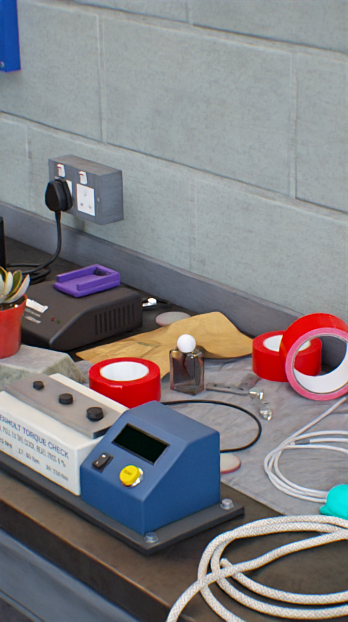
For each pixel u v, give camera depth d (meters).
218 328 2.261
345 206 2.048
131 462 1.696
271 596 1.552
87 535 1.689
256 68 2.119
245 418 1.972
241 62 2.141
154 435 1.706
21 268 2.564
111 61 2.380
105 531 1.697
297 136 2.088
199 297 2.328
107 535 1.688
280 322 2.192
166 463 1.668
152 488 1.655
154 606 1.567
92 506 1.733
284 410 1.993
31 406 1.845
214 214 2.275
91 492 1.727
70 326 2.182
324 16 1.989
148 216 2.407
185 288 2.351
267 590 1.555
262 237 2.201
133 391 1.988
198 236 2.319
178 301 2.374
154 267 2.401
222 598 1.558
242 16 2.114
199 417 1.978
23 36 2.557
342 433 1.919
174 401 2.017
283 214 2.153
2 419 1.849
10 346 2.060
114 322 2.236
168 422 1.724
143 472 1.676
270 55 2.090
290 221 2.145
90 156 2.492
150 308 2.308
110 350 2.189
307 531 1.688
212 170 2.252
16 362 2.049
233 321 2.277
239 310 2.259
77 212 2.479
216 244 2.289
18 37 2.566
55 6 2.464
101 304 2.215
